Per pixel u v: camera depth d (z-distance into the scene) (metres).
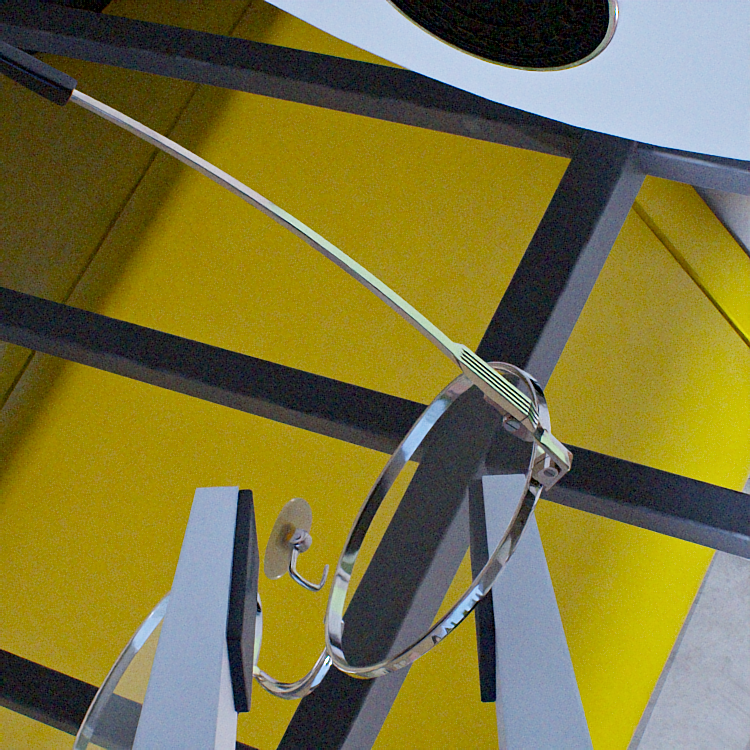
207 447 1.711
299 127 1.769
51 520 1.607
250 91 1.532
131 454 1.658
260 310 1.746
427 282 1.880
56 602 1.612
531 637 0.252
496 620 0.255
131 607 1.663
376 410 1.312
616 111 0.728
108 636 1.648
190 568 0.267
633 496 1.224
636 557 2.097
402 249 1.857
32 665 1.283
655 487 1.223
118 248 1.669
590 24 0.591
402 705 1.876
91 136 1.917
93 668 1.638
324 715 1.200
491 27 0.615
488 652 0.259
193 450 1.701
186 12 1.952
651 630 2.117
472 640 1.936
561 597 2.020
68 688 1.266
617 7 0.579
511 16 0.605
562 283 1.317
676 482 1.221
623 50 0.693
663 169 1.370
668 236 2.116
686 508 1.209
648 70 0.697
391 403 1.311
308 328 1.784
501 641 0.251
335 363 1.806
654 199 2.098
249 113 1.731
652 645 2.119
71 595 1.622
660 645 2.128
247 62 1.513
